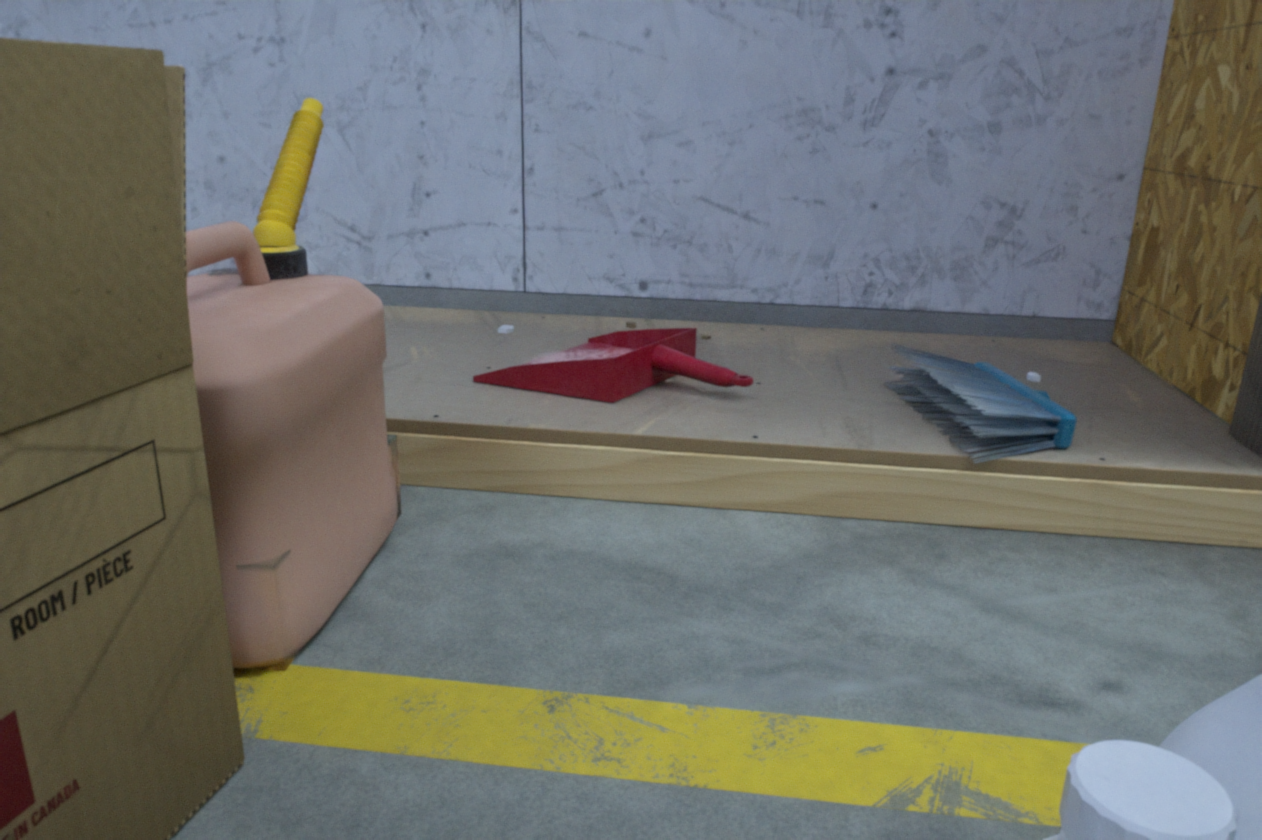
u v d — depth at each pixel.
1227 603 0.980
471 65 1.695
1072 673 0.851
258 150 1.796
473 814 0.668
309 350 0.823
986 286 1.694
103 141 0.516
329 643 0.872
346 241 1.828
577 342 1.604
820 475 1.149
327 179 1.795
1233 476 1.084
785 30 1.608
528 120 1.711
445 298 1.836
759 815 0.673
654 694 0.808
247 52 1.741
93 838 0.568
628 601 0.957
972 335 1.719
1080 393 1.379
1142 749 0.290
